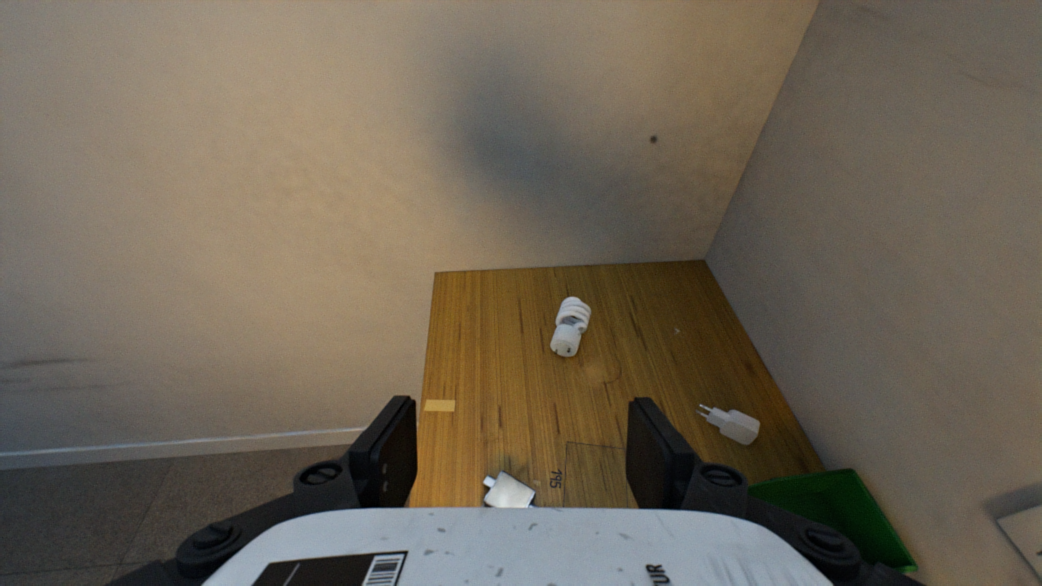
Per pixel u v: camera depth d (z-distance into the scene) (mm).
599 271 829
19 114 550
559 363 674
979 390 376
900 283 445
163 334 891
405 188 681
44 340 873
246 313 865
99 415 1102
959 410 393
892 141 446
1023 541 342
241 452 1305
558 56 554
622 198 732
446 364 669
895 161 444
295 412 1177
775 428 600
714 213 775
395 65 546
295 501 87
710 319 745
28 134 570
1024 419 344
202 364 979
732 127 651
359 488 101
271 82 548
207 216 688
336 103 574
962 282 385
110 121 567
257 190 661
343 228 729
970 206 376
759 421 608
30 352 897
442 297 773
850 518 492
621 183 709
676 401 629
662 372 665
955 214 388
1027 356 340
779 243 632
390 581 56
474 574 58
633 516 74
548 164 671
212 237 719
